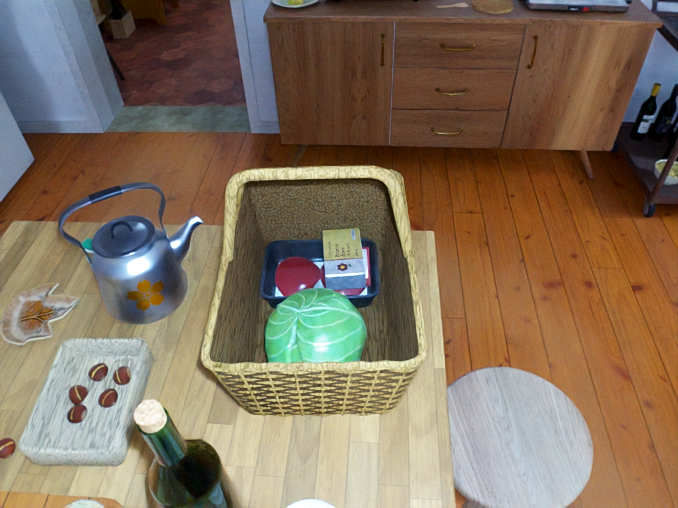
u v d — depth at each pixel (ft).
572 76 7.138
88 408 2.523
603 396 5.729
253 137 9.692
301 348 2.287
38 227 3.535
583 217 7.861
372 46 7.061
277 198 3.040
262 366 2.043
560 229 7.685
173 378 2.660
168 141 9.694
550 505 2.929
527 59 7.021
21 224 3.564
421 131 7.952
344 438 2.407
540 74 7.157
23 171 8.867
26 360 2.756
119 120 10.317
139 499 2.226
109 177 8.946
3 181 8.374
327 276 2.744
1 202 8.553
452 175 8.689
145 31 13.624
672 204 8.027
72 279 3.176
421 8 6.905
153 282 2.720
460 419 3.337
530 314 6.583
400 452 2.351
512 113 7.619
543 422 3.304
